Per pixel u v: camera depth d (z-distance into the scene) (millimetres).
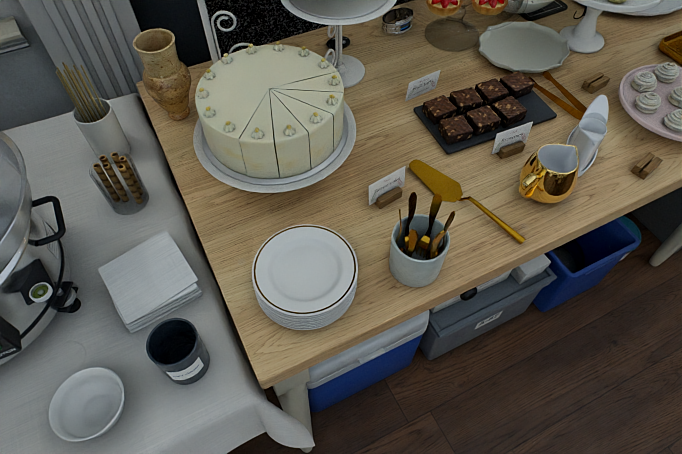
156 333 698
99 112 908
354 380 1344
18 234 641
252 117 801
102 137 928
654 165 919
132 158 996
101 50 1126
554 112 1017
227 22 1648
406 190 912
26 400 724
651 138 987
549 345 1548
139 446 688
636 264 1714
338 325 760
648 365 1511
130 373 747
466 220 873
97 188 953
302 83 848
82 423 696
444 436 1395
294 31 1793
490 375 1494
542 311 1606
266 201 898
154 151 1008
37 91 1239
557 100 1037
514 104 992
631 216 1832
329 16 892
